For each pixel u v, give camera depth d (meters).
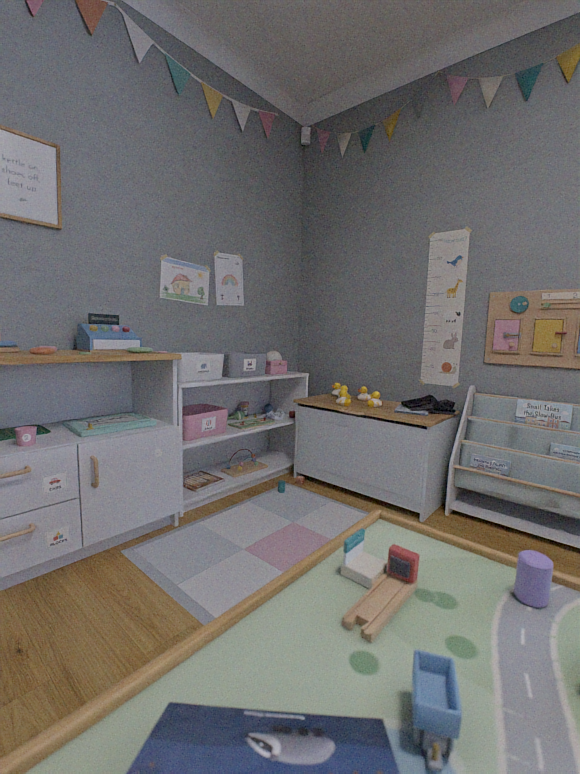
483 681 0.362
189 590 1.193
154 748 0.263
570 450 1.562
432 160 2.011
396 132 2.131
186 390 2.010
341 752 0.269
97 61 1.533
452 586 0.508
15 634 0.993
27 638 0.982
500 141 1.790
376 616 0.435
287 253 2.547
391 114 2.141
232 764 0.253
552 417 1.664
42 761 0.279
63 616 1.068
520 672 0.373
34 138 1.382
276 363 2.177
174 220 1.884
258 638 0.411
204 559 1.364
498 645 0.408
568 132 1.613
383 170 2.201
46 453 1.178
